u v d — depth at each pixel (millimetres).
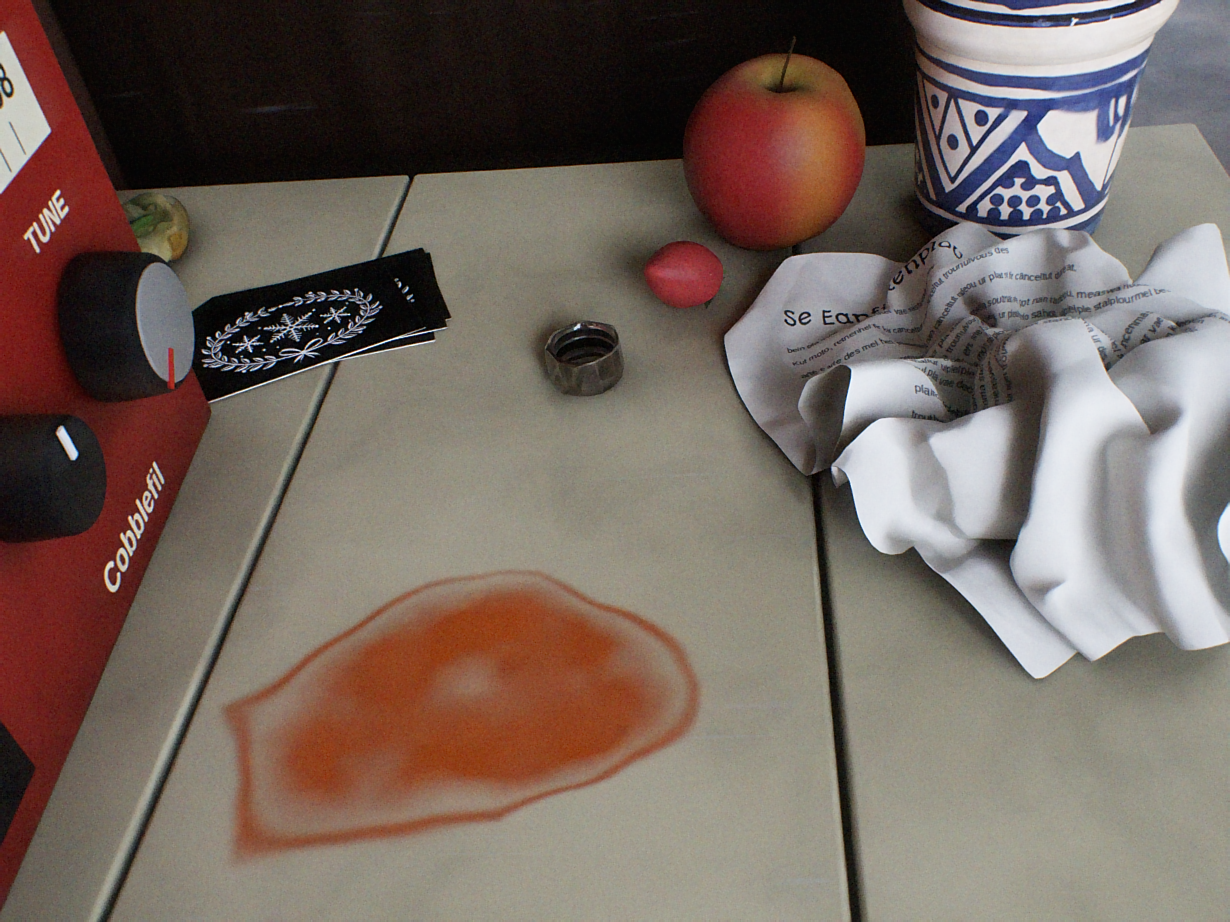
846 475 292
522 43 501
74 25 509
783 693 266
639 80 509
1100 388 257
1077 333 271
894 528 292
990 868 230
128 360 283
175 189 487
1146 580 253
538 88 514
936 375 316
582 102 517
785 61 377
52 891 247
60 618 272
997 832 235
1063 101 345
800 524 305
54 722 266
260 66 516
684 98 513
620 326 382
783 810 244
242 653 291
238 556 317
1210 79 2097
